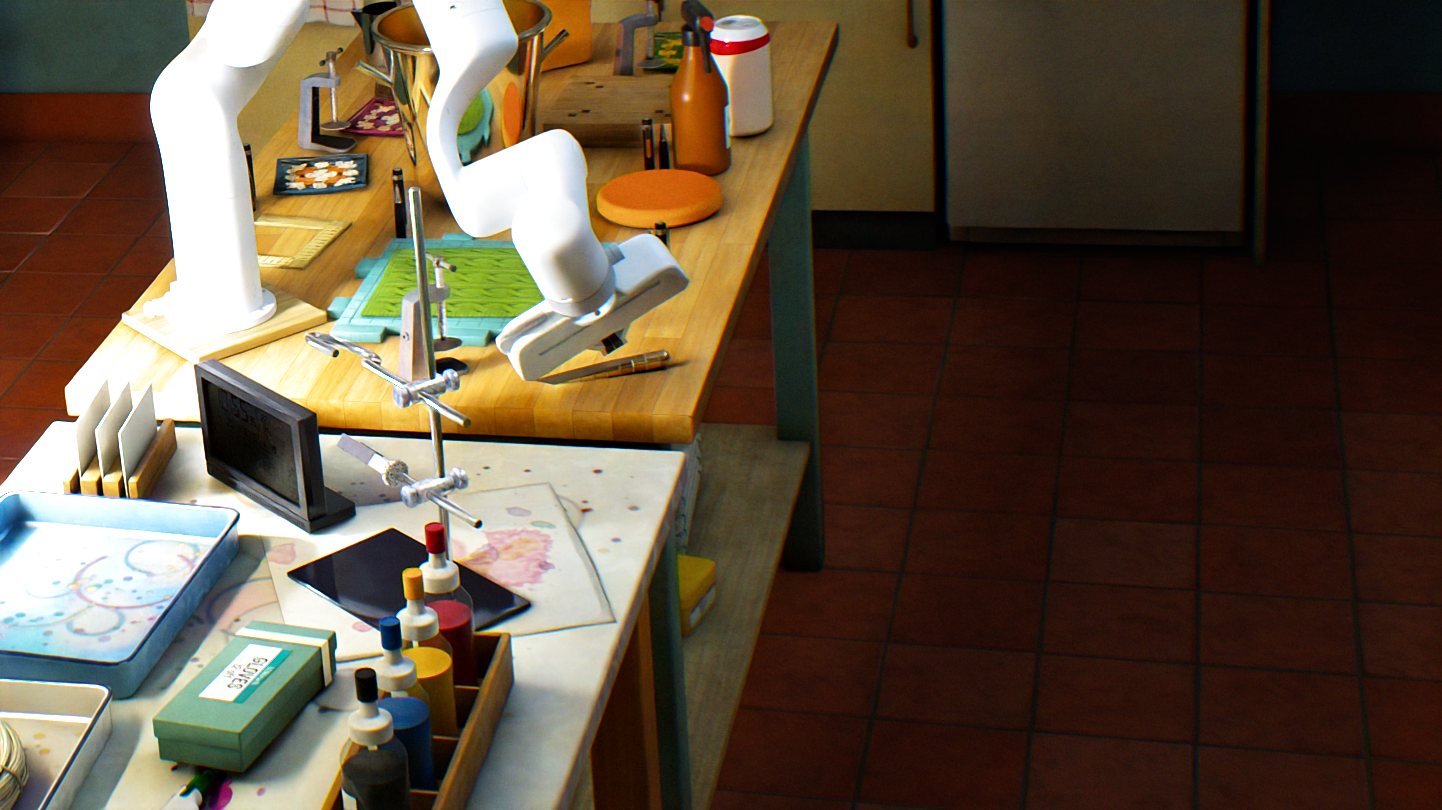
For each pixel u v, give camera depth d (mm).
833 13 5152
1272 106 5523
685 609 3680
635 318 2931
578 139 3673
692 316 3136
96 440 2978
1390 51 5416
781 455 4142
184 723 2405
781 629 4105
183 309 3228
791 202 4050
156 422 3007
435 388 2524
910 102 5161
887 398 4761
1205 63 4955
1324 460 4372
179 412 3125
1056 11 5014
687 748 3155
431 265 3325
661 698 3088
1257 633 3938
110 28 6374
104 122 6457
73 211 6092
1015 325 4965
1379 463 4342
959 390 4754
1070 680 3885
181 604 2658
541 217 2779
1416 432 4420
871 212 5325
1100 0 4980
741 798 3718
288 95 5601
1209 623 3978
